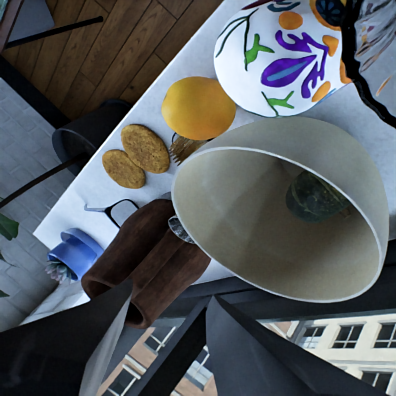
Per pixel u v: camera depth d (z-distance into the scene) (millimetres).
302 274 383
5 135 1907
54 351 75
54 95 2012
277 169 417
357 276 331
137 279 426
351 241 366
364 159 286
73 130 1566
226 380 122
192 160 333
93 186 690
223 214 407
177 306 784
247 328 119
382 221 266
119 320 117
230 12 329
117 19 1438
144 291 465
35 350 74
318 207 332
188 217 381
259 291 551
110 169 599
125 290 132
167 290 490
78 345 81
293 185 346
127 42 1496
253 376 107
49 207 1906
